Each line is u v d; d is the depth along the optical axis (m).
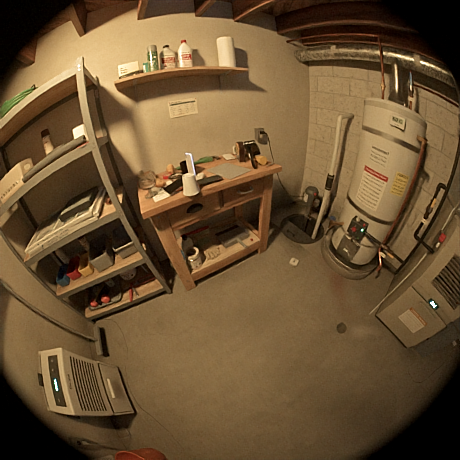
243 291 1.284
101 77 0.515
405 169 0.565
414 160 0.499
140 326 1.046
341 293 1.125
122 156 0.913
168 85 0.791
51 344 0.415
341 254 1.244
